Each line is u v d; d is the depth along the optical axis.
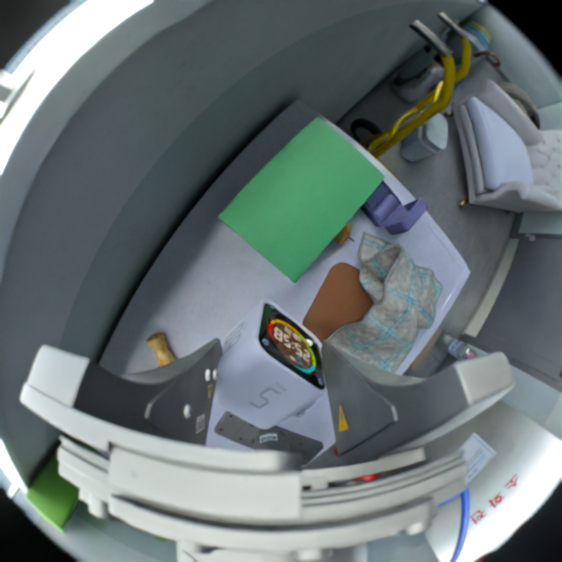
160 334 0.338
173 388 0.075
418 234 0.371
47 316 0.156
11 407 0.102
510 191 0.767
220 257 0.353
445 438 0.796
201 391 0.106
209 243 0.350
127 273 0.304
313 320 0.370
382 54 0.493
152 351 0.361
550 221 0.858
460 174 1.228
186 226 0.344
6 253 0.069
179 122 0.174
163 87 0.120
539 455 0.228
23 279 0.103
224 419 0.372
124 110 0.107
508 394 0.732
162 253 0.346
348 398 0.097
